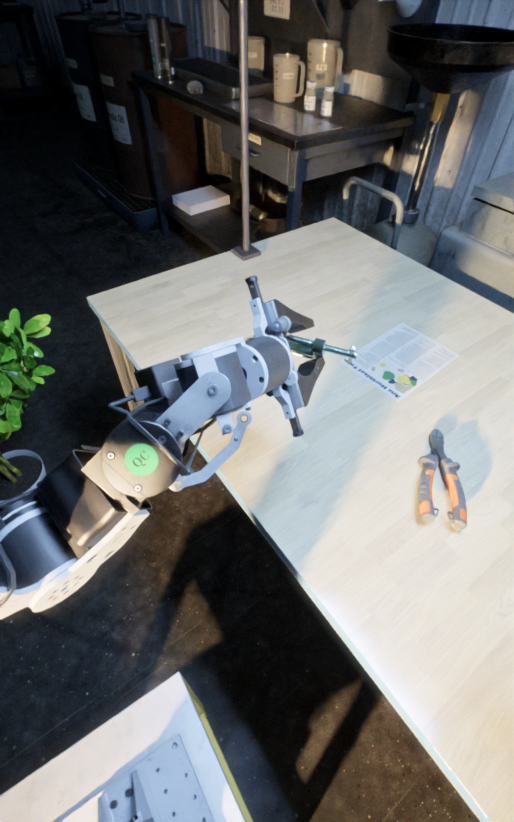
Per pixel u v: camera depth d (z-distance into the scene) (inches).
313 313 37.45
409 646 19.62
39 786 25.39
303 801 38.69
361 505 24.56
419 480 25.08
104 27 98.23
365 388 31.15
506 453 27.34
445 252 44.51
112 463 12.78
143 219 111.56
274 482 25.50
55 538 14.01
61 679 44.71
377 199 82.95
